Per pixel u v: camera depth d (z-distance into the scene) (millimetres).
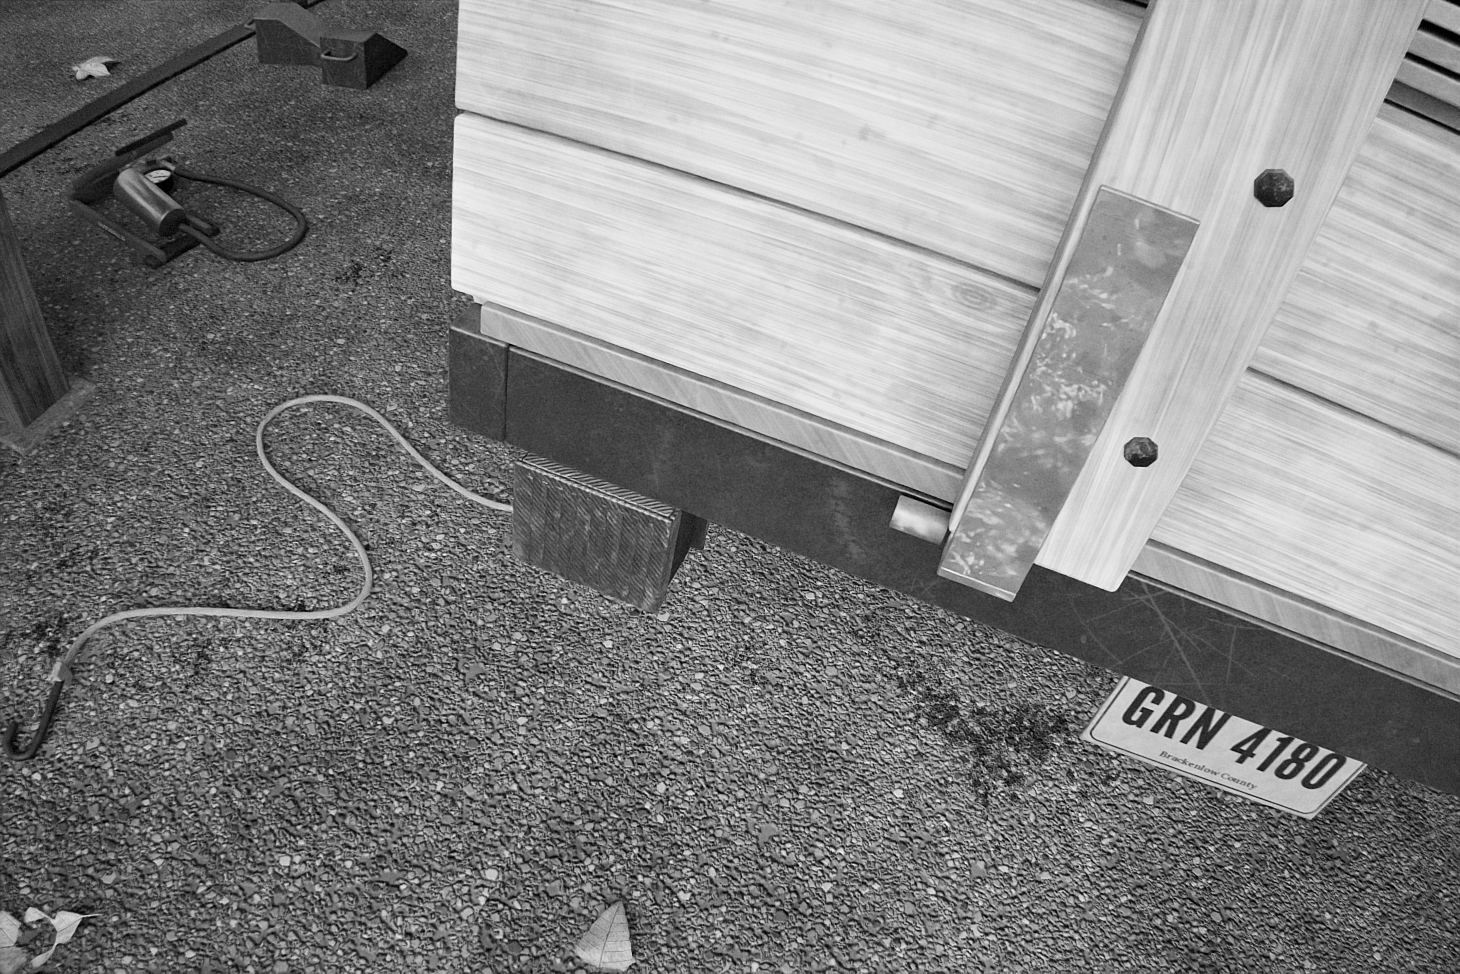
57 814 802
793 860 898
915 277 446
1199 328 372
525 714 966
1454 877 947
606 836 890
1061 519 449
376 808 872
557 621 1048
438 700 961
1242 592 481
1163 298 367
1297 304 388
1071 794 982
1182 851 947
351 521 1099
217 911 776
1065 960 855
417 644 1002
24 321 1044
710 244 473
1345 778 578
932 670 1070
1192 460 408
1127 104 333
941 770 985
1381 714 491
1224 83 315
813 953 837
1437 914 913
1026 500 446
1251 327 364
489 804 894
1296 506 443
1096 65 362
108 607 966
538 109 459
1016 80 378
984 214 417
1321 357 397
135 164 1565
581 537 619
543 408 572
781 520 560
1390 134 333
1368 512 429
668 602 1086
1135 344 383
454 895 828
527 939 811
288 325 1316
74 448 1108
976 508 458
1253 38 302
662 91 433
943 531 500
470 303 1398
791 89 413
